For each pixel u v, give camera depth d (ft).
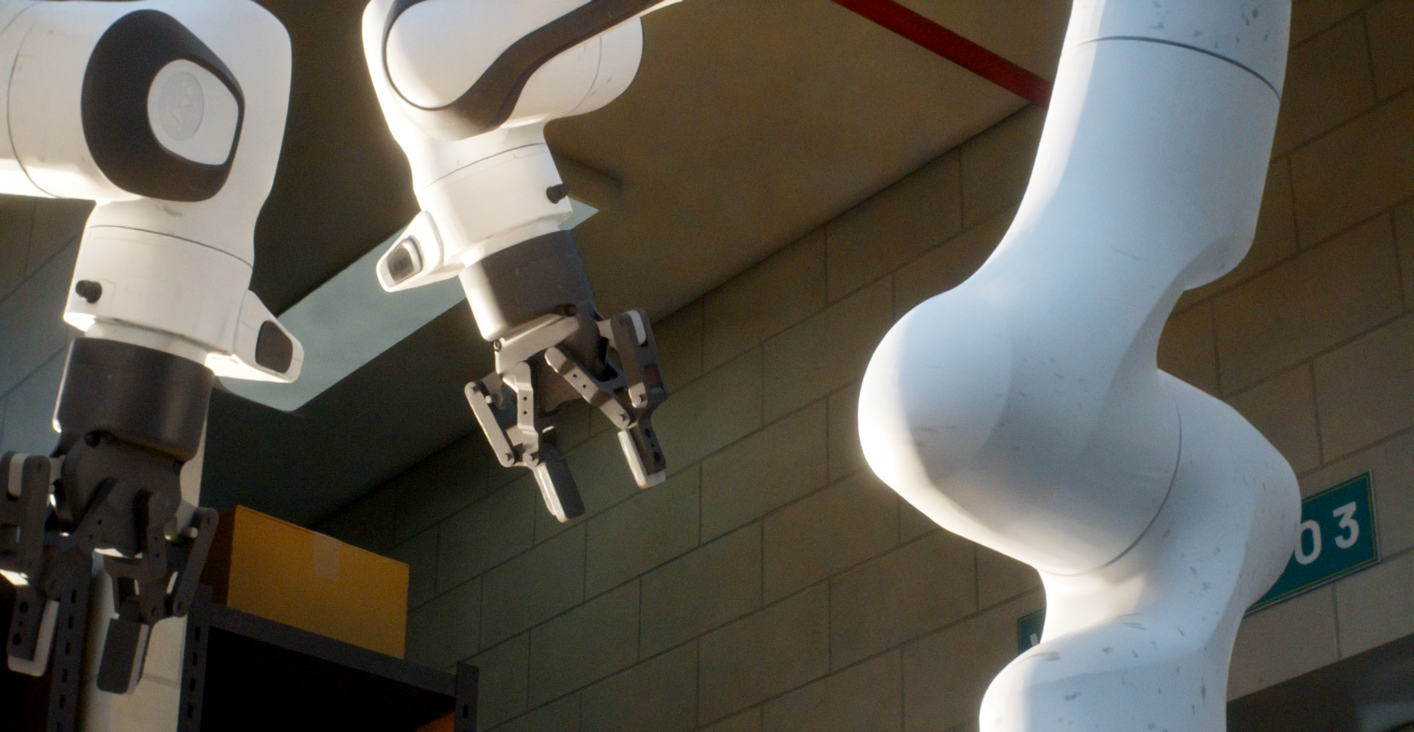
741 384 18.405
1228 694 13.980
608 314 19.392
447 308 18.876
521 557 19.961
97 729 11.312
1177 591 3.920
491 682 19.761
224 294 4.321
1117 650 3.772
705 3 15.952
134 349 4.253
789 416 17.855
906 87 16.717
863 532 16.858
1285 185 14.805
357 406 20.763
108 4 4.111
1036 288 3.904
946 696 15.758
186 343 4.314
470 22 4.974
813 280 18.113
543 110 5.200
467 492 20.878
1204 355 14.918
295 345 4.533
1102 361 3.868
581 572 19.259
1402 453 13.526
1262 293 14.698
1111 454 3.871
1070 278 3.922
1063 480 3.838
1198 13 4.072
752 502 17.886
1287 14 4.187
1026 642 15.336
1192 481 3.978
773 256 18.572
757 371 18.303
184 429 4.296
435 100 5.031
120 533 4.309
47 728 11.229
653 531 18.699
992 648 15.571
